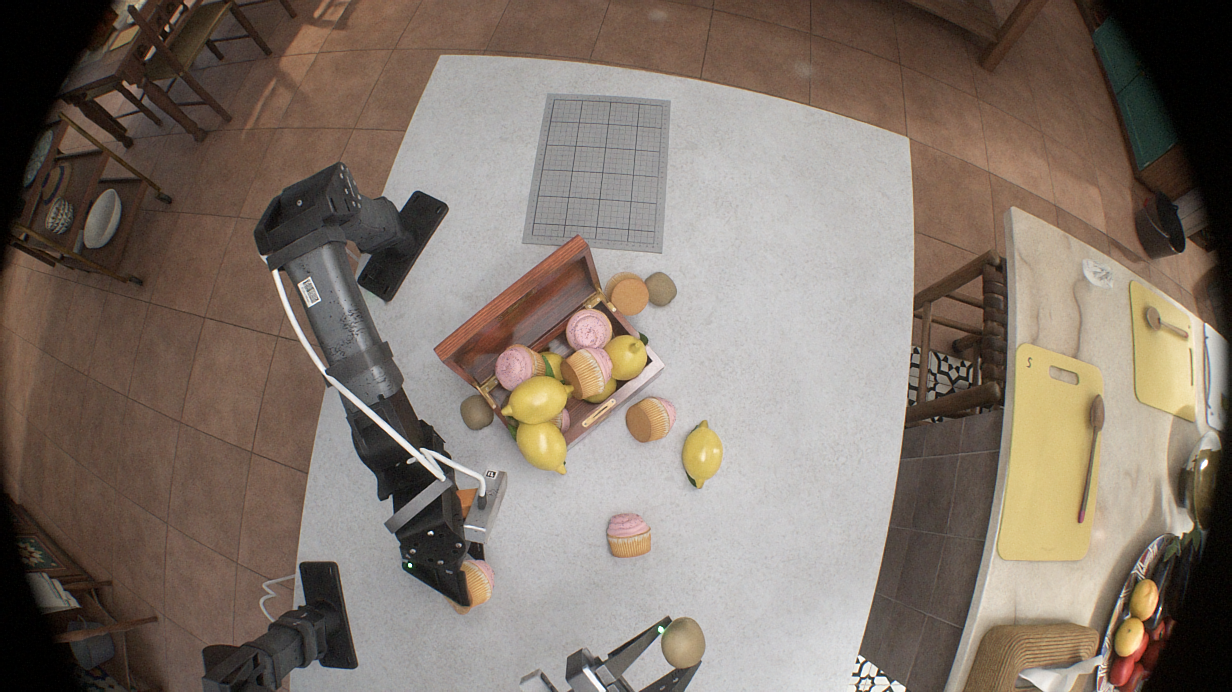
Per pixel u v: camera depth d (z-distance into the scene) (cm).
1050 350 70.0
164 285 175.9
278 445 164.4
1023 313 71.1
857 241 88.9
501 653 78.7
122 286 176.8
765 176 91.1
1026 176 178.4
